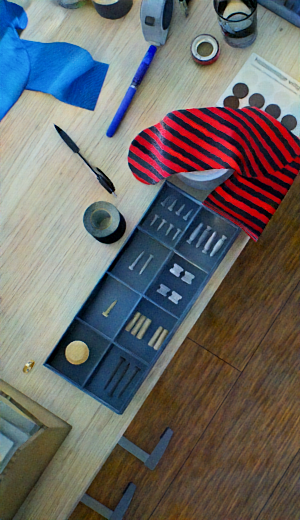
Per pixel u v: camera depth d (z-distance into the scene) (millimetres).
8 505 1199
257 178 1331
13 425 1222
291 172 1333
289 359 2031
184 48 1364
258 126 1314
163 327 1297
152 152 1327
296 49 1363
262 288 2056
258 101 1346
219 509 1983
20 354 1296
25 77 1353
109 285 1306
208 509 1983
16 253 1318
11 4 1373
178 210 1319
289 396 2019
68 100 1350
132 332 1288
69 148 1341
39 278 1312
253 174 1318
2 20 1358
